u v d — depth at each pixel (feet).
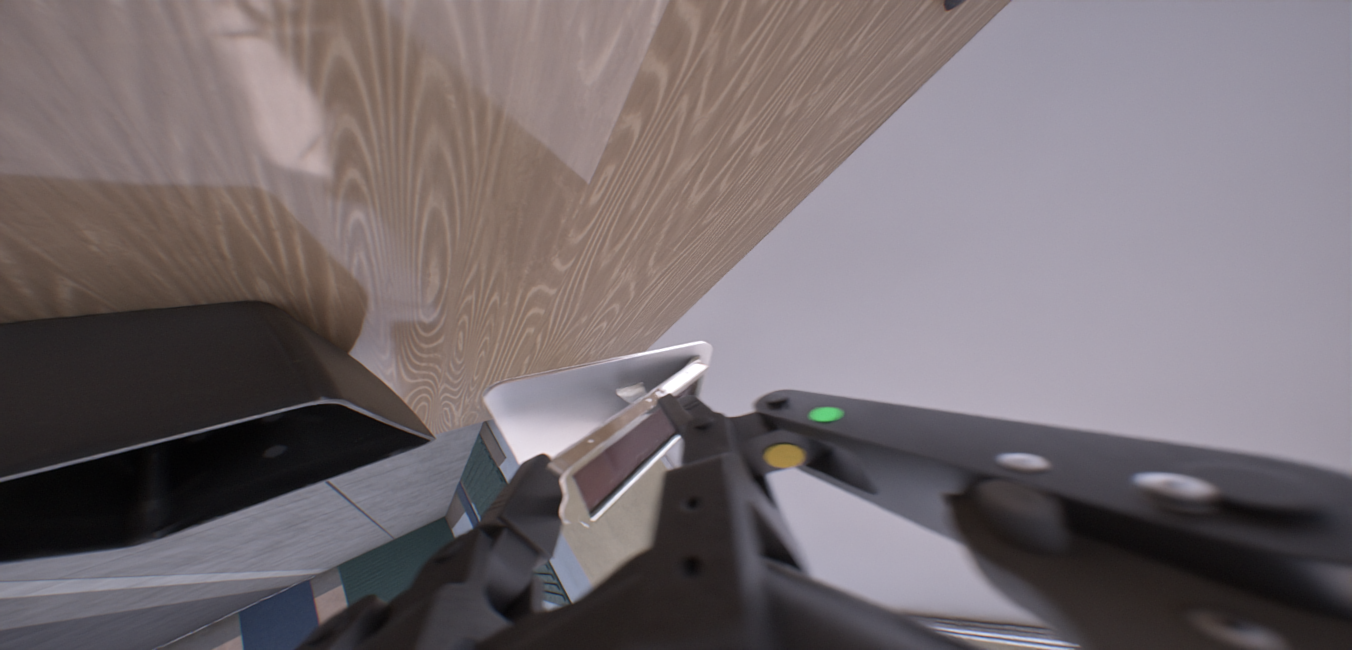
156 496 0.744
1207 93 0.897
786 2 0.725
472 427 8.916
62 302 0.576
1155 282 1.026
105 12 0.365
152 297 0.637
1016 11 1.077
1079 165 1.068
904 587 1.807
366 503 10.661
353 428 0.971
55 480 0.614
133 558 6.022
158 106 0.439
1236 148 0.888
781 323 1.913
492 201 0.811
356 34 0.467
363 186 0.643
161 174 0.496
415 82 0.543
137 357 0.547
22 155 0.422
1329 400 0.888
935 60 1.170
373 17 0.460
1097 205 1.064
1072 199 1.095
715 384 2.381
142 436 0.455
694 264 1.725
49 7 0.348
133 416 0.469
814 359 1.833
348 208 0.666
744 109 0.942
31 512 0.574
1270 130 0.853
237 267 0.663
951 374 1.432
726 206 1.364
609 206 1.027
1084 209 1.083
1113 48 0.976
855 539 1.935
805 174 1.446
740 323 2.105
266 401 0.534
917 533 1.691
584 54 0.626
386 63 0.507
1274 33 0.821
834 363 1.763
